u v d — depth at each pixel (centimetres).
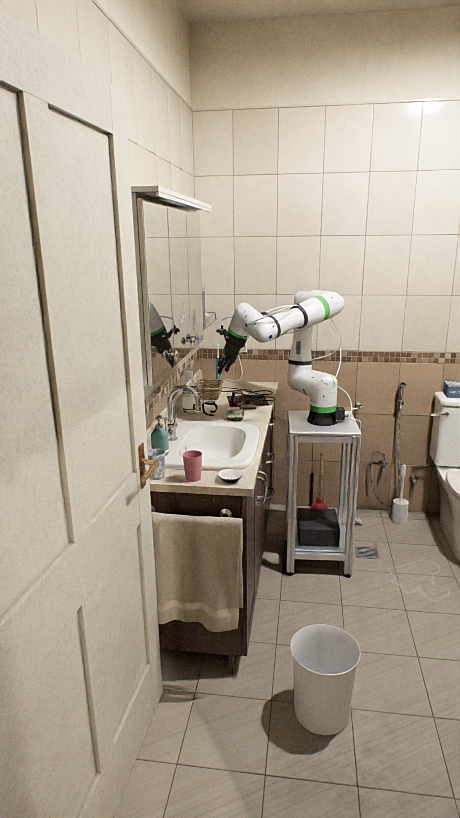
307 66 279.0
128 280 153.8
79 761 140.3
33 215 106.3
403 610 253.6
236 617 197.2
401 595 264.4
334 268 306.9
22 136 102.1
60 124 115.6
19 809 110.1
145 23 210.3
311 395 265.4
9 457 103.1
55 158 114.3
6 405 101.3
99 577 143.9
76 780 139.1
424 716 197.1
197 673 217.5
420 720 195.3
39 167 106.1
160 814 163.9
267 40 277.9
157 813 164.2
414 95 276.4
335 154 289.0
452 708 200.2
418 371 318.1
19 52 97.8
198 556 193.3
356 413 331.3
